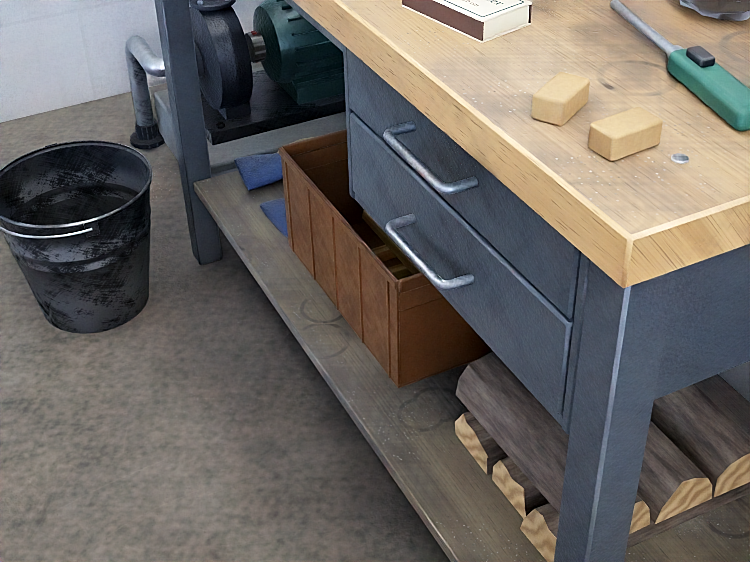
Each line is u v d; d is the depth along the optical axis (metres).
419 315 1.534
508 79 0.901
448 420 1.542
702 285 0.938
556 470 1.322
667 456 1.323
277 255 1.879
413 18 1.007
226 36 2.259
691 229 0.736
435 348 1.587
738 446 1.330
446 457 1.484
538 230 0.905
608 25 0.984
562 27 0.983
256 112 2.409
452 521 1.393
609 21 0.991
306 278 1.823
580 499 0.971
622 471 0.939
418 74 0.930
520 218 0.927
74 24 2.673
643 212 0.735
